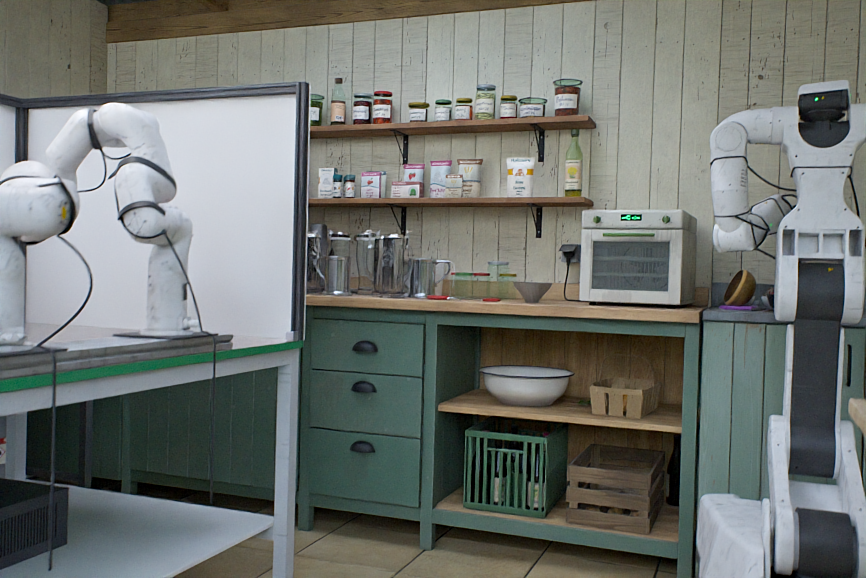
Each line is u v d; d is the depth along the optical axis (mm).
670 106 3219
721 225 2276
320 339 3119
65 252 2875
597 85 3318
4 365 1555
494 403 3084
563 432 3181
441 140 3556
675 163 3214
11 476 2901
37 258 2921
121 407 3466
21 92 3708
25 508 2138
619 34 3285
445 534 3181
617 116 3291
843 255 2137
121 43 4156
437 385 2994
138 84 4122
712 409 2628
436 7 3542
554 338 3357
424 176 3586
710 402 2630
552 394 3004
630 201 3277
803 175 2187
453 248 3543
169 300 2034
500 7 3443
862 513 1952
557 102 3235
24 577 2031
